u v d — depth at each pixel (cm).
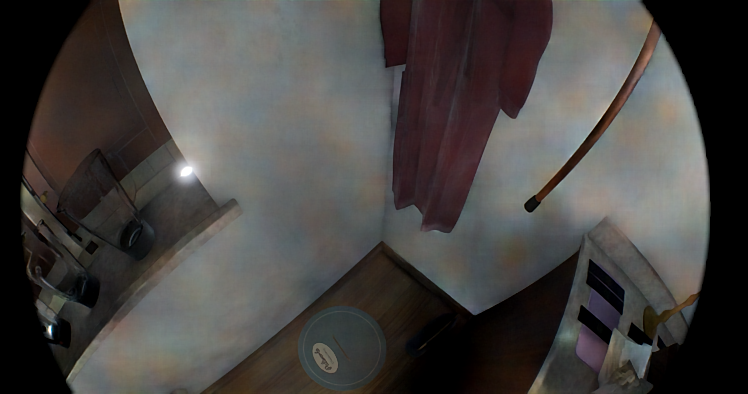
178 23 15.9
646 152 17.3
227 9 19.8
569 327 24.1
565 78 25.4
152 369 39.6
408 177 60.4
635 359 12.9
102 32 10.6
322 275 97.4
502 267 67.9
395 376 92.0
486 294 83.5
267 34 27.3
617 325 20.8
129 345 30.2
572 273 35.9
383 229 119.8
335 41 37.2
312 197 62.2
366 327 93.1
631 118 17.7
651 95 11.5
